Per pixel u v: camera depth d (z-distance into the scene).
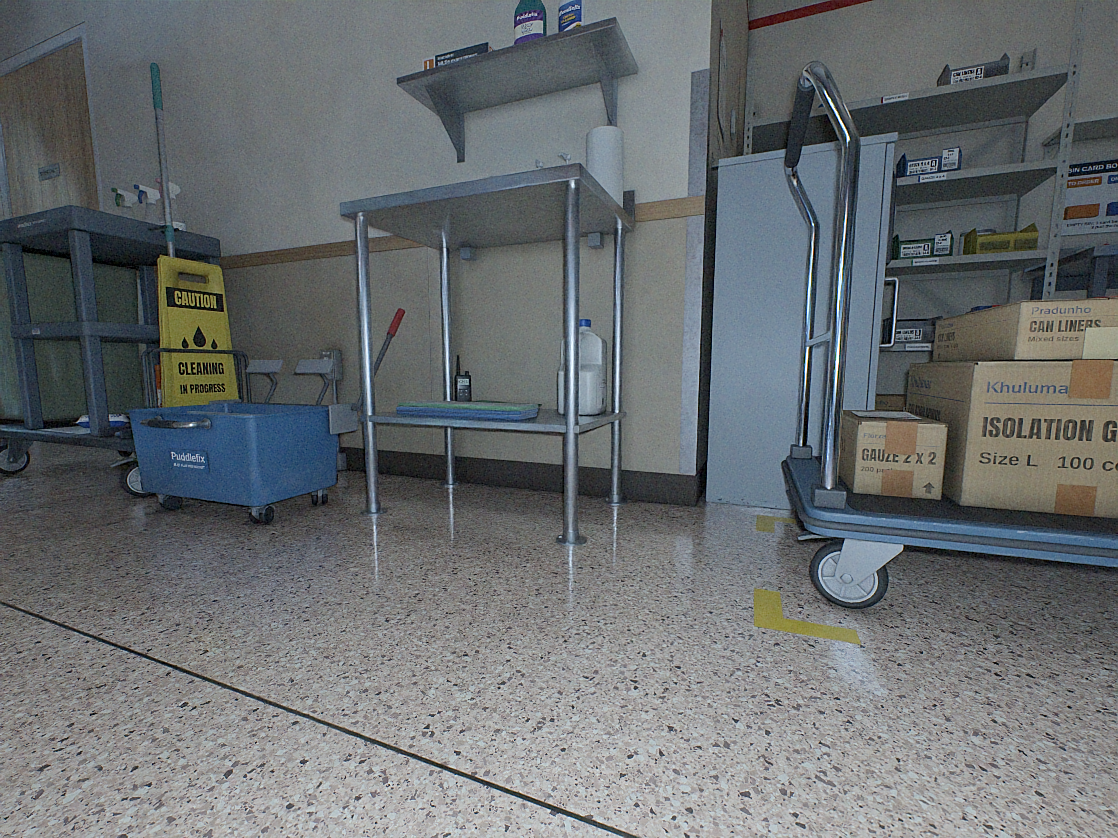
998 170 2.079
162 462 1.473
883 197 1.392
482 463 1.902
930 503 0.887
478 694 0.684
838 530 0.838
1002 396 0.833
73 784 0.536
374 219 1.453
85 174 2.715
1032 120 2.380
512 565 1.130
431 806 0.509
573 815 0.499
